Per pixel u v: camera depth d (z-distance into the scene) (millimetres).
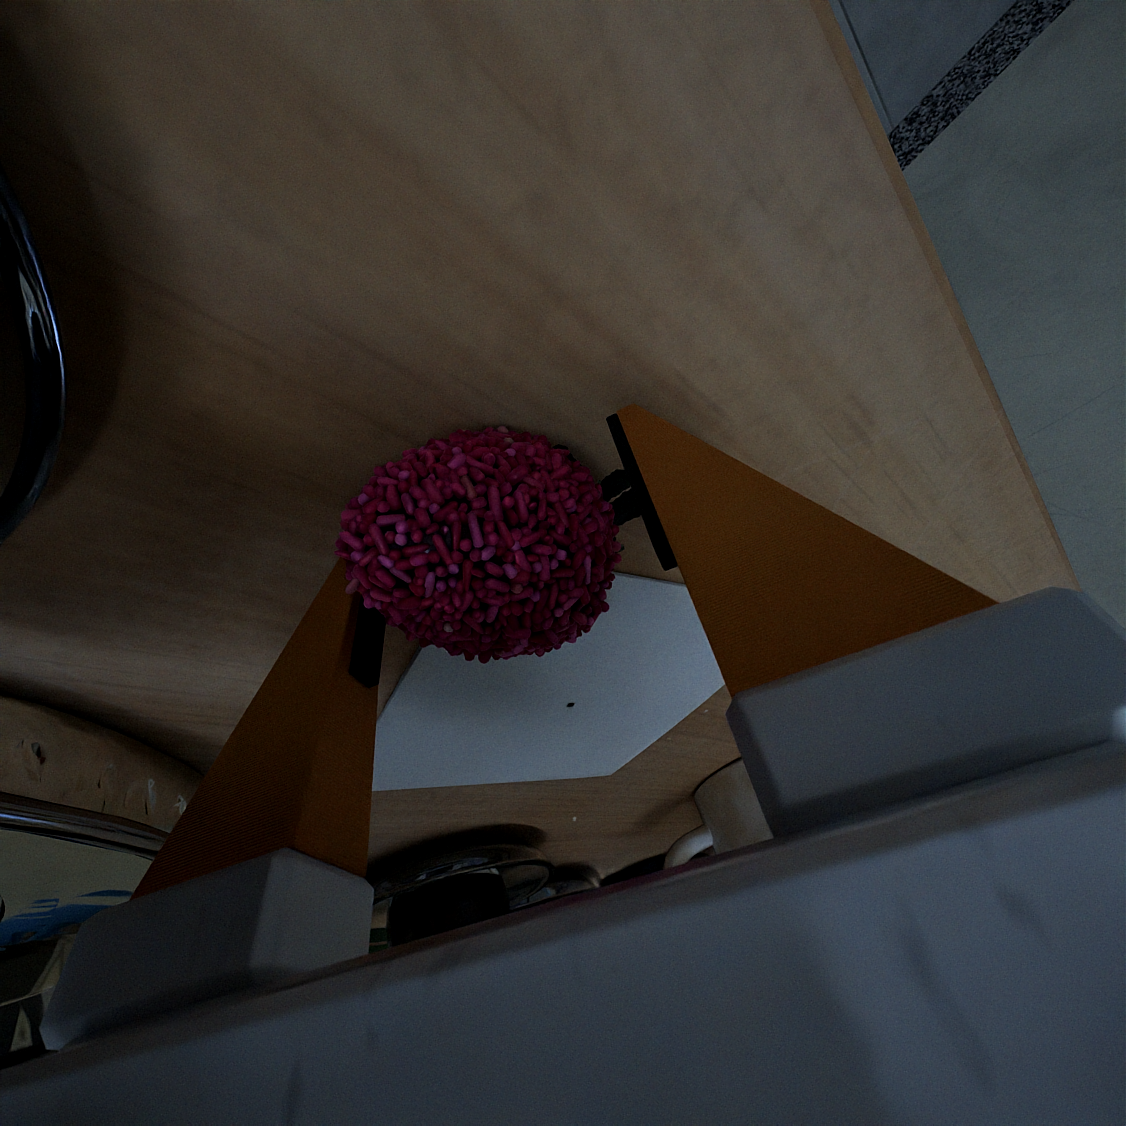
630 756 235
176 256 68
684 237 84
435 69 62
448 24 60
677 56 68
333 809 67
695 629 170
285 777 67
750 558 60
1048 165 784
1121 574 609
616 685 182
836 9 831
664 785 286
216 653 122
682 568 64
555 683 170
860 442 130
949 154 892
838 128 79
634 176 76
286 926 54
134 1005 54
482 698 164
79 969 59
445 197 72
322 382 85
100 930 61
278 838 61
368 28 59
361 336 81
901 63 907
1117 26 774
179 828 69
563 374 95
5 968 215
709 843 292
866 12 844
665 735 234
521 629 81
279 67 59
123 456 85
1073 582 236
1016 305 760
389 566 72
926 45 898
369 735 79
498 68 64
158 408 81
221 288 72
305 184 67
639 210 79
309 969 55
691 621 165
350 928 62
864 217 90
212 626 116
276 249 71
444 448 81
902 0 845
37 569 95
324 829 65
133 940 58
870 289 100
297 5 56
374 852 240
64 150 59
